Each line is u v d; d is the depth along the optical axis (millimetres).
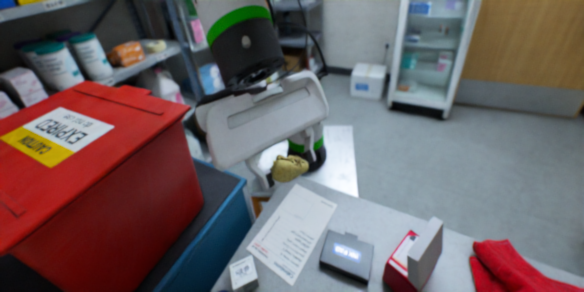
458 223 1586
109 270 389
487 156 1996
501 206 1648
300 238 584
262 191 793
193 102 1914
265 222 627
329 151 907
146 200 426
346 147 915
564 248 1411
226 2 315
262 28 330
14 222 287
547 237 1466
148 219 437
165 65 2021
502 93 2369
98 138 405
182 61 2228
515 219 1570
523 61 2181
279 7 2749
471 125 2308
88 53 1231
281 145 959
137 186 404
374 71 2768
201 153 2044
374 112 2617
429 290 478
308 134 384
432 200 1733
